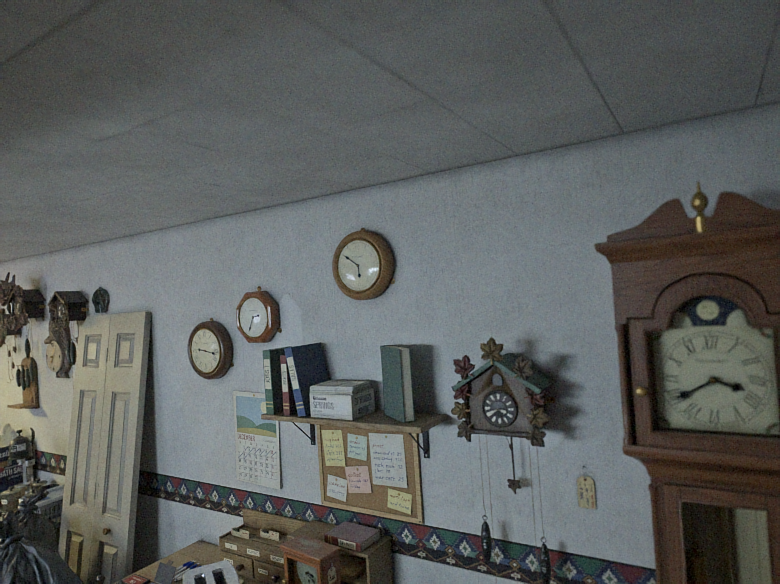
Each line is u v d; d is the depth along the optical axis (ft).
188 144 4.308
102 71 2.934
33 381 10.712
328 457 6.744
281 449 7.228
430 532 6.029
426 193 5.946
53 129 3.766
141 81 3.091
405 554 6.214
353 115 3.890
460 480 5.813
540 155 5.259
